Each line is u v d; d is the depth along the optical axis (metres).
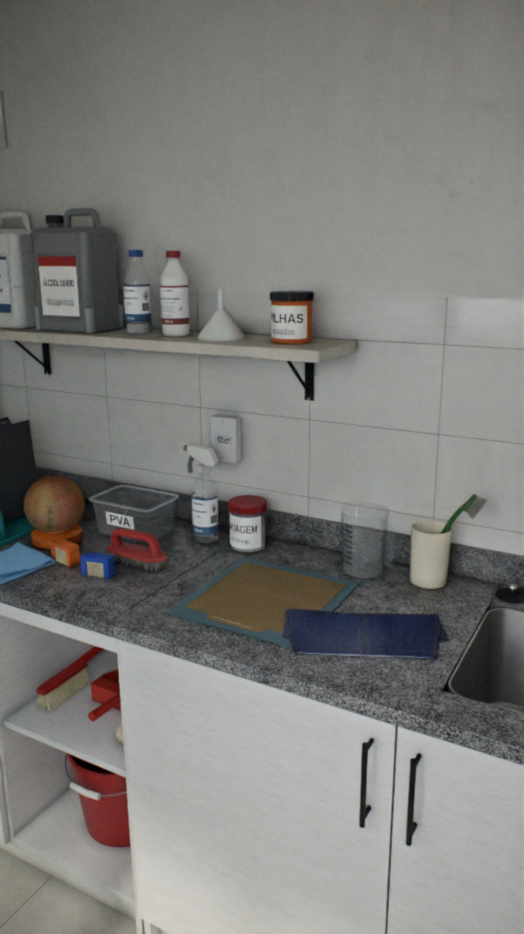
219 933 1.590
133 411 2.062
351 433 1.749
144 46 1.764
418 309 1.598
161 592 1.610
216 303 1.843
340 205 1.625
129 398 2.057
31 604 1.580
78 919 1.829
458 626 1.456
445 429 1.634
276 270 1.740
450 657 1.346
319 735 1.321
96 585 1.645
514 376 1.534
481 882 1.230
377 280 1.626
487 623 1.521
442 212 1.523
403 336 1.629
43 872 1.969
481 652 1.491
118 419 2.096
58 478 1.850
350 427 1.747
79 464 2.216
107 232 1.845
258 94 1.655
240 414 1.890
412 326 1.613
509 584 1.576
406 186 1.546
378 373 1.679
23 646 1.874
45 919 1.830
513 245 1.472
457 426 1.619
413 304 1.600
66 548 1.733
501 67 1.405
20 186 2.061
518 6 1.366
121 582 1.659
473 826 1.210
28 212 2.070
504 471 1.593
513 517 1.608
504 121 1.425
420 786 1.242
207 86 1.710
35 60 1.930
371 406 1.707
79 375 2.127
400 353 1.642
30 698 1.921
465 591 1.604
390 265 1.604
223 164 1.739
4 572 1.660
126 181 1.884
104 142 1.888
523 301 1.489
